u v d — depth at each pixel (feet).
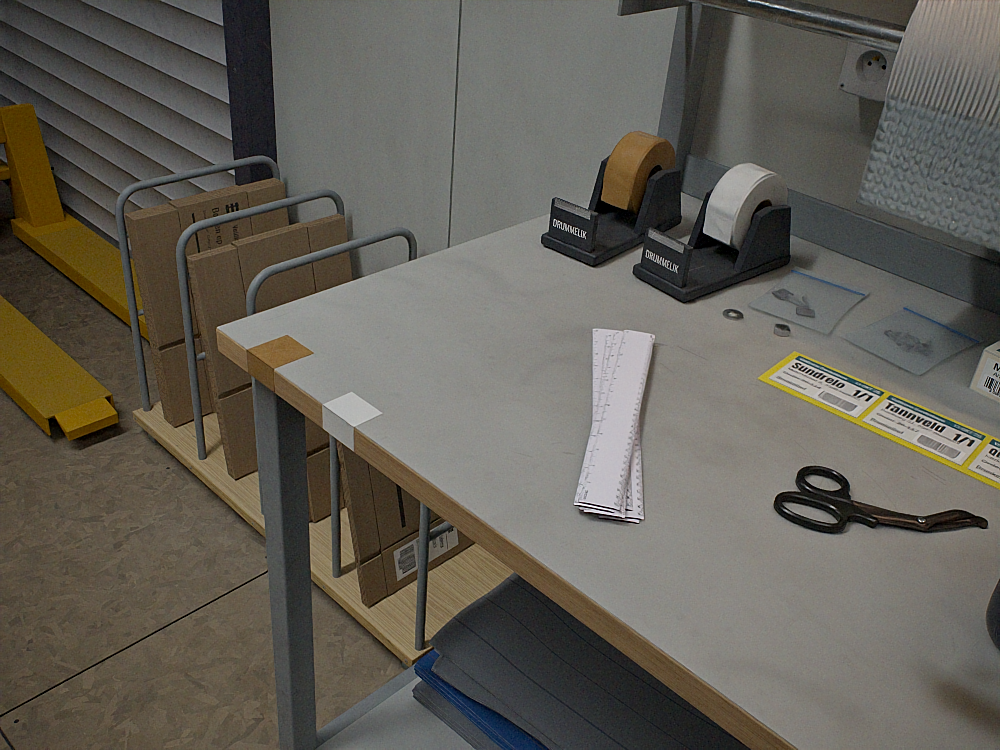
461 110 6.006
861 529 2.784
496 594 5.063
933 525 2.803
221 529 6.870
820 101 4.371
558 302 3.807
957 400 3.421
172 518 6.927
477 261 4.059
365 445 2.994
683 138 4.741
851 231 4.339
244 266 6.519
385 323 3.562
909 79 3.092
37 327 8.936
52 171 10.482
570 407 3.193
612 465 2.870
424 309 3.675
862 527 2.792
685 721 4.556
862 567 2.649
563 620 4.992
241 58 7.074
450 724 4.815
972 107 2.991
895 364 3.602
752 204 3.974
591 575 2.539
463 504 2.738
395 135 6.532
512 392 3.241
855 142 4.321
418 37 6.058
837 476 2.948
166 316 7.052
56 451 7.457
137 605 6.222
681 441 3.080
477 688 4.644
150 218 6.730
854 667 2.346
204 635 6.058
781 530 2.752
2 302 8.716
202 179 8.255
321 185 7.339
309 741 4.633
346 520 6.683
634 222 4.387
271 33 7.134
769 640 2.397
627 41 4.984
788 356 3.582
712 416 3.214
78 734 5.407
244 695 5.705
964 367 3.623
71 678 5.743
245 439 6.898
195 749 5.381
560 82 5.382
